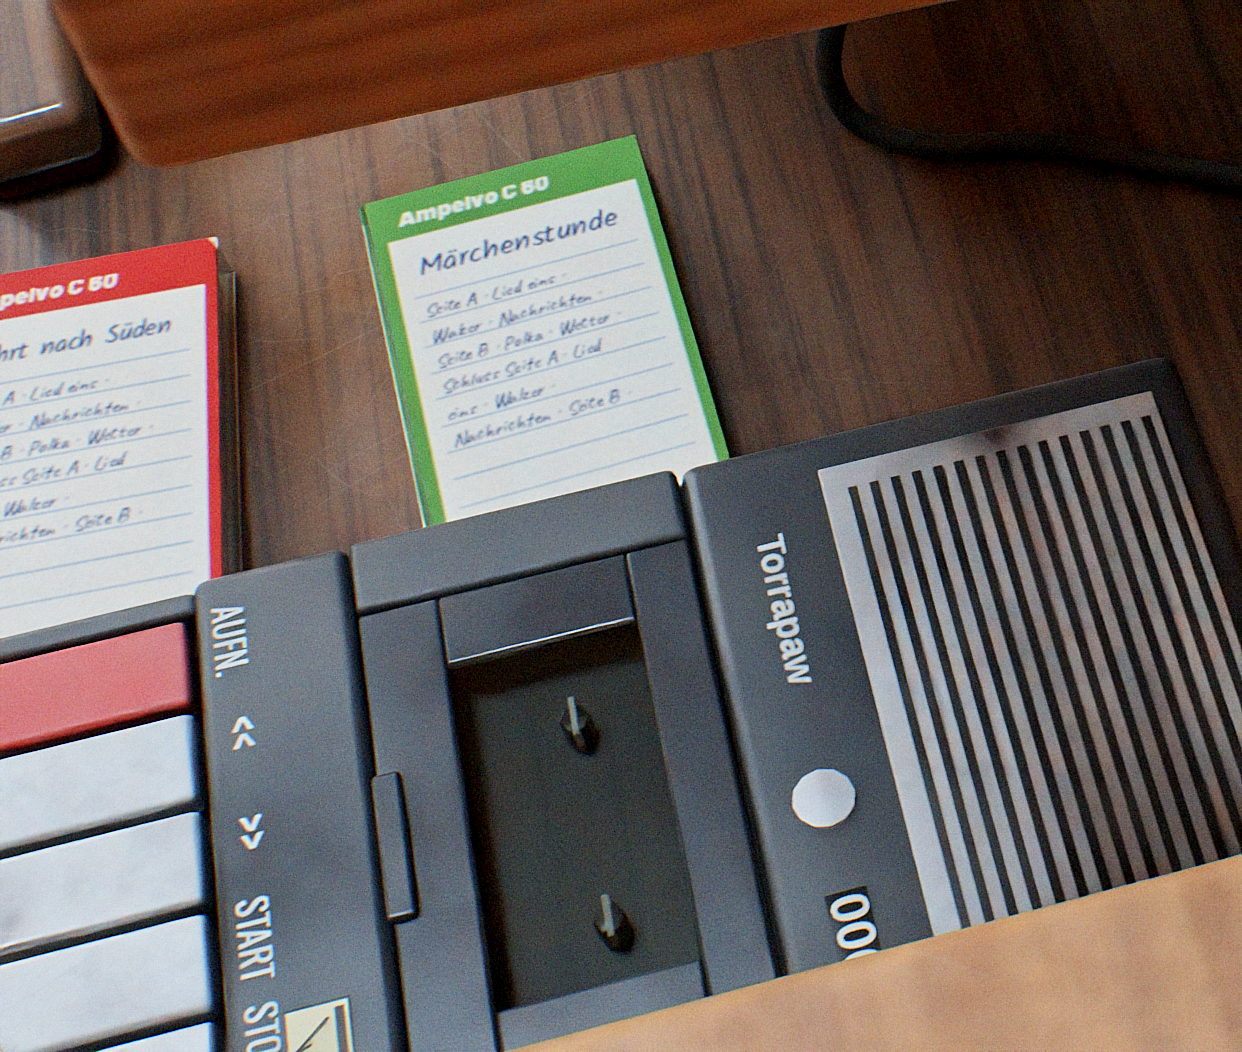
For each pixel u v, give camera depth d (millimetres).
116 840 466
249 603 492
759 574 494
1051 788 466
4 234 622
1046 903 453
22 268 616
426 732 475
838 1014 220
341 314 606
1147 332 599
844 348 598
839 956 448
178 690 485
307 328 604
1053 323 601
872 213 622
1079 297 606
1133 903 225
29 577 545
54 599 542
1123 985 221
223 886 458
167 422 568
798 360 596
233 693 481
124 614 496
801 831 462
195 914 463
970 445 510
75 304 588
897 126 638
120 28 164
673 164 632
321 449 583
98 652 490
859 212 622
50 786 473
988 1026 219
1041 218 620
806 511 503
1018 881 455
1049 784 466
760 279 610
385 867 456
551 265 593
